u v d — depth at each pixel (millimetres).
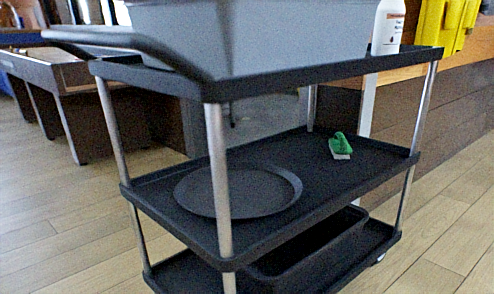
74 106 2163
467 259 1398
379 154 1211
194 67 466
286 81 582
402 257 1417
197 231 789
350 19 751
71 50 750
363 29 802
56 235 1596
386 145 1241
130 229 1635
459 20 1354
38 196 1954
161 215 806
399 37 971
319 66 628
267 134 2926
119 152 909
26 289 1277
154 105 2574
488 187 1980
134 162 2399
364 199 1644
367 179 1027
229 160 1178
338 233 1308
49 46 3581
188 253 1248
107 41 473
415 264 1375
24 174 2239
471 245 1483
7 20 4657
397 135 1645
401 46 1076
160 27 683
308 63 727
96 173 2237
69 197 1938
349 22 753
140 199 879
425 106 1071
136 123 2488
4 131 3128
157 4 648
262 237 765
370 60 737
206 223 820
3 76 4101
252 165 1104
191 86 509
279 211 848
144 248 1077
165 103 2438
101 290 1267
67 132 2229
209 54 611
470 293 1227
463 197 1875
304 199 920
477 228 1600
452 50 1414
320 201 909
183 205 857
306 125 1457
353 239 1198
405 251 1452
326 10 684
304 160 1169
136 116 2469
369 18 797
